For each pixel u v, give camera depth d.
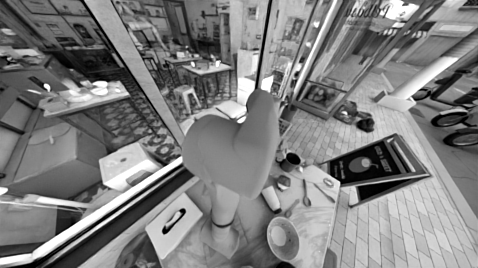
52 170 0.798
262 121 0.081
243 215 0.428
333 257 0.544
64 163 0.829
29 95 1.269
